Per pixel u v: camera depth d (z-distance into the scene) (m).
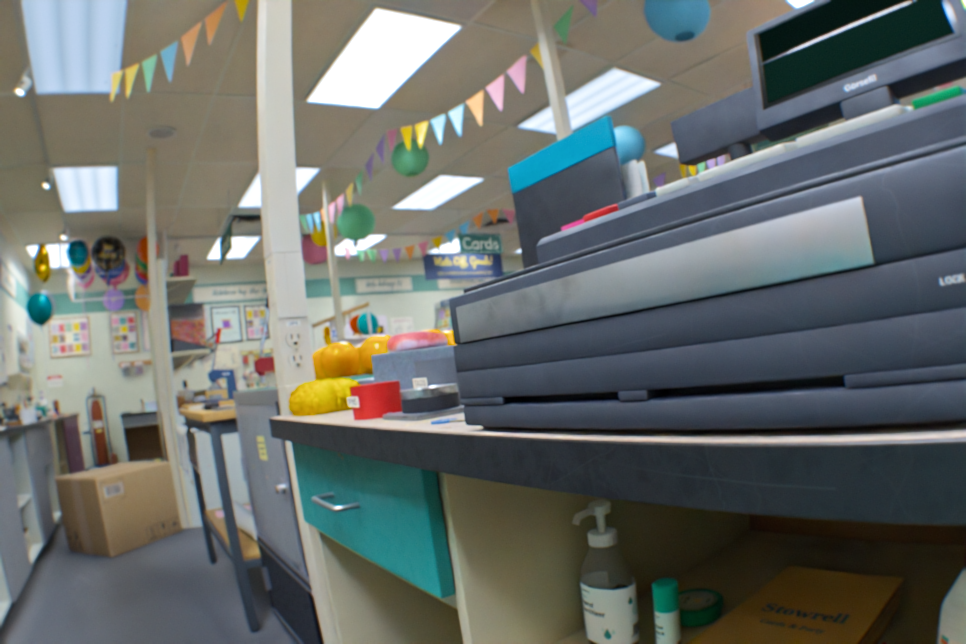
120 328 7.320
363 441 0.579
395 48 3.244
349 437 0.611
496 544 0.571
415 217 7.448
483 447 0.400
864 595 0.453
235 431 2.074
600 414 0.315
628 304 0.291
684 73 4.018
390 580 0.979
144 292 7.568
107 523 3.002
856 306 0.196
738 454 0.238
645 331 0.285
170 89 3.162
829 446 0.202
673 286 0.267
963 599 0.273
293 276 1.019
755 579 0.655
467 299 0.413
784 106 0.482
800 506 0.212
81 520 3.036
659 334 0.278
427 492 0.547
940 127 0.203
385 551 0.639
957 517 0.157
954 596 0.282
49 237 5.312
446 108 4.278
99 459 6.636
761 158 0.316
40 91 2.666
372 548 0.672
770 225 0.223
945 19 0.345
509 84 3.998
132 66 2.555
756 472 0.230
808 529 0.753
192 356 4.023
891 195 0.180
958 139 0.166
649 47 3.600
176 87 3.159
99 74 2.722
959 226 0.159
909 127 0.215
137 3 2.257
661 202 0.343
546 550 0.606
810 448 0.209
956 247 0.162
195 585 2.521
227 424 2.060
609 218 0.381
